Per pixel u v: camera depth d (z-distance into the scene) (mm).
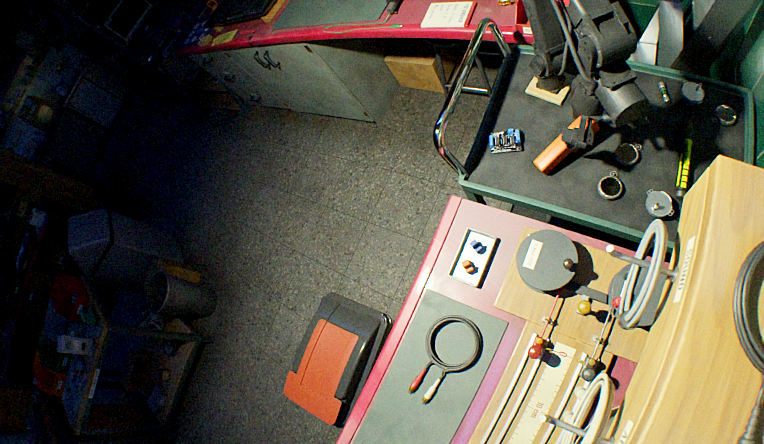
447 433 534
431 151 1731
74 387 1398
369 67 1715
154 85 3645
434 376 580
